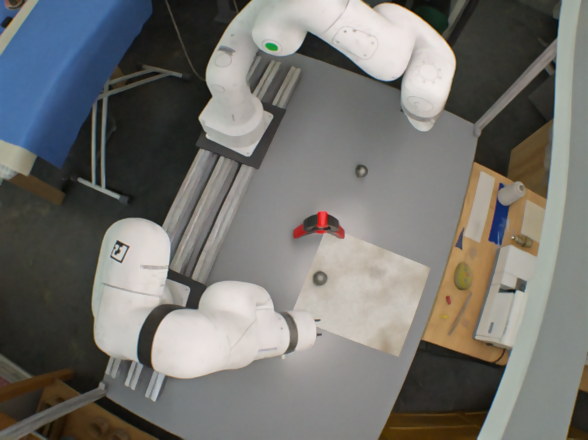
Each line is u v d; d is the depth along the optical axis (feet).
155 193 6.035
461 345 3.248
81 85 3.519
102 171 5.704
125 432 4.538
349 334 2.739
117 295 1.222
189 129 6.290
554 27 7.164
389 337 2.735
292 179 3.000
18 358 5.336
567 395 0.402
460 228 3.492
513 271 3.103
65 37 3.381
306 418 2.604
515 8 7.241
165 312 1.219
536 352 0.417
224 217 2.842
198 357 1.153
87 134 6.274
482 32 6.975
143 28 6.831
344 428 2.588
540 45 6.999
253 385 2.655
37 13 3.479
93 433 4.381
